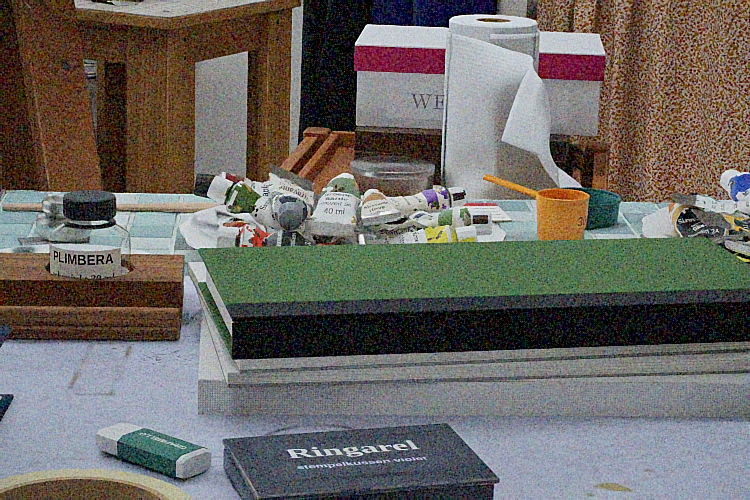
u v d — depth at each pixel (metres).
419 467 0.840
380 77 2.500
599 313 0.958
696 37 3.451
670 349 0.976
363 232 1.438
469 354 0.950
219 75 3.957
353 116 3.687
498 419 0.950
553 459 0.897
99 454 0.884
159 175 3.121
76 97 2.602
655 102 3.478
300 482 0.819
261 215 1.372
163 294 1.095
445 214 1.368
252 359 0.924
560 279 1.004
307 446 0.862
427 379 0.946
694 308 0.969
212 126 3.991
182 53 3.101
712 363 0.972
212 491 0.844
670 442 0.925
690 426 0.949
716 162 3.441
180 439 0.874
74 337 1.057
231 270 1.001
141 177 3.140
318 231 1.343
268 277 0.990
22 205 1.529
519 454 0.902
